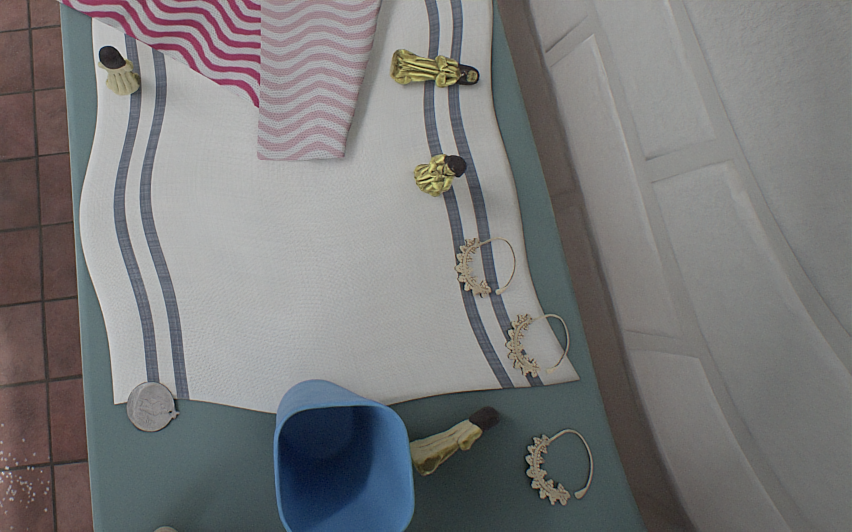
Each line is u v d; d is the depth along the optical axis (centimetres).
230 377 39.2
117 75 41.7
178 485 37.7
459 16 45.6
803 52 29.6
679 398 40.0
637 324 43.0
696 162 36.1
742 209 33.3
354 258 41.1
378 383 39.0
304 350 39.6
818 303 31.3
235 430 38.5
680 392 39.9
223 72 44.7
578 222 48.5
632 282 43.0
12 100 138.6
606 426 38.3
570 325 39.9
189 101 44.3
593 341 48.2
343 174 42.7
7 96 138.9
